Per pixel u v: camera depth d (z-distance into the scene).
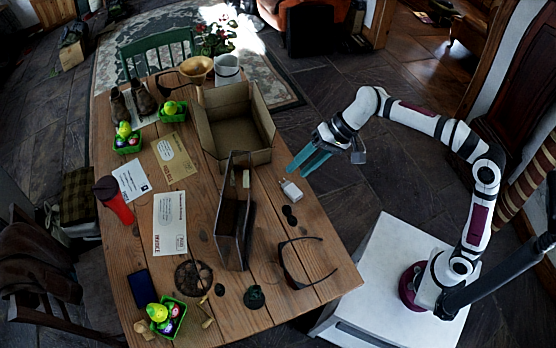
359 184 1.963
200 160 1.088
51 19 3.304
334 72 2.604
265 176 1.061
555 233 0.283
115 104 1.156
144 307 0.783
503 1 1.230
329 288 0.852
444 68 2.825
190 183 1.033
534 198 1.533
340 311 0.874
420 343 0.800
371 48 2.816
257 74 2.521
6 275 0.547
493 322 1.387
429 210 1.867
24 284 0.584
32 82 2.641
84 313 1.372
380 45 2.851
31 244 0.657
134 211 0.963
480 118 1.717
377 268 0.954
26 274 0.598
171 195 1.002
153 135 1.148
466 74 2.828
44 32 3.528
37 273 0.644
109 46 2.851
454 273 0.687
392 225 1.043
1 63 2.881
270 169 1.078
